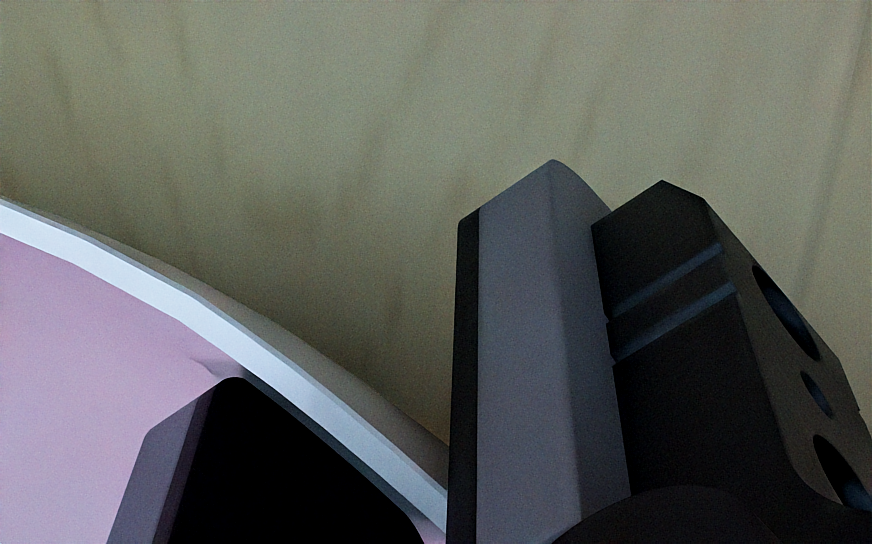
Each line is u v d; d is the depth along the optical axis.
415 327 0.108
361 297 0.108
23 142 0.106
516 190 0.079
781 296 0.075
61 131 0.105
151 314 0.087
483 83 0.095
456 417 0.063
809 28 0.088
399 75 0.096
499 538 0.053
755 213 0.096
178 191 0.106
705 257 0.068
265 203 0.105
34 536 0.128
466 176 0.100
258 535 0.082
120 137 0.104
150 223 0.108
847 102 0.090
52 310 0.096
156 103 0.101
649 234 0.073
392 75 0.096
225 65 0.098
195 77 0.099
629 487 0.057
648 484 0.056
